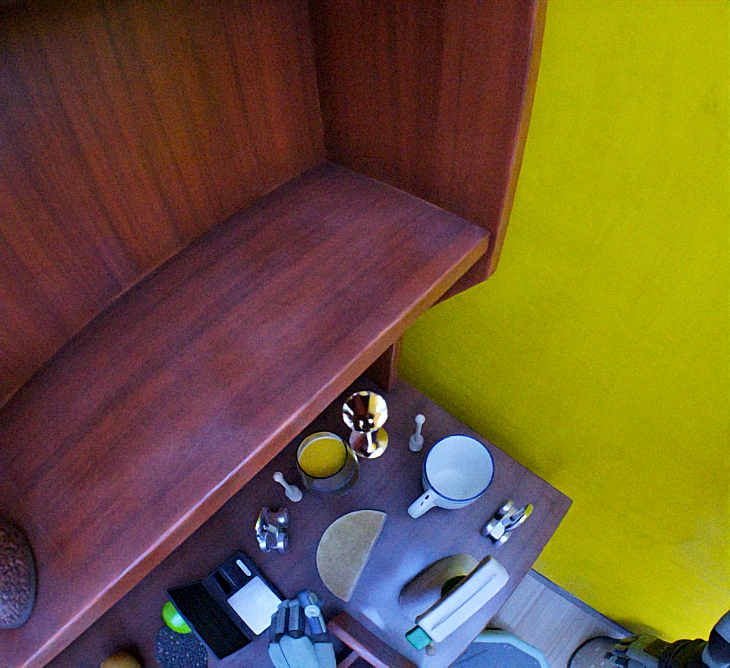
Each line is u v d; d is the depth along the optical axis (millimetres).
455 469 536
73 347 224
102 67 147
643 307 306
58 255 194
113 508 159
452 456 525
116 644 370
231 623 404
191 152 236
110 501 162
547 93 244
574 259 337
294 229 279
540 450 600
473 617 416
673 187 217
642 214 254
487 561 250
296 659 257
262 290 244
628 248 284
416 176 284
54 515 153
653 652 295
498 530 469
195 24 172
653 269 275
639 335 328
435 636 212
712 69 134
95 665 338
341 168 331
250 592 434
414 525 503
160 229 252
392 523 507
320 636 280
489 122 208
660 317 297
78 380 208
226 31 192
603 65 195
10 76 104
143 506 161
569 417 492
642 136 211
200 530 500
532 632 1011
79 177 179
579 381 435
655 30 146
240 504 527
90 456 176
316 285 243
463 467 529
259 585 441
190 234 277
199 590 425
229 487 177
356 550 460
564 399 477
